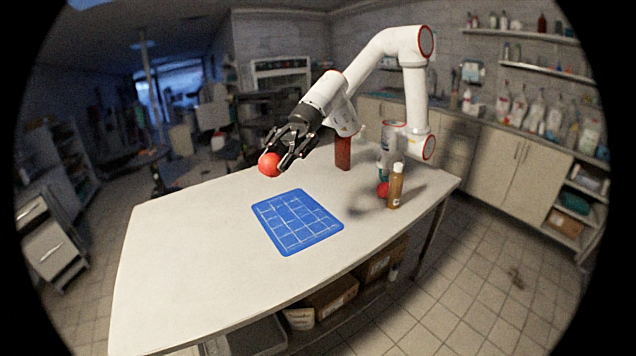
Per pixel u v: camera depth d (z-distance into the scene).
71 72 2.338
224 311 0.394
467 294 1.009
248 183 0.922
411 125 0.758
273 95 2.071
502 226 1.459
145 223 0.673
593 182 0.746
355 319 1.026
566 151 0.871
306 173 0.973
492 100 1.726
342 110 0.547
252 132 3.435
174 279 0.461
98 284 1.081
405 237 1.024
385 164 0.809
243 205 0.774
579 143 0.806
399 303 1.075
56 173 1.468
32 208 0.718
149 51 3.927
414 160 1.028
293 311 0.745
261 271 0.504
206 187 0.910
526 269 1.005
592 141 0.686
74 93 2.501
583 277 0.700
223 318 0.377
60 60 1.769
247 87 2.994
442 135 1.935
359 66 0.653
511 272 1.034
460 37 1.755
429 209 0.692
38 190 0.844
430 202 0.706
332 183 0.879
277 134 0.479
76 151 2.211
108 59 3.110
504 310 0.818
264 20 2.935
